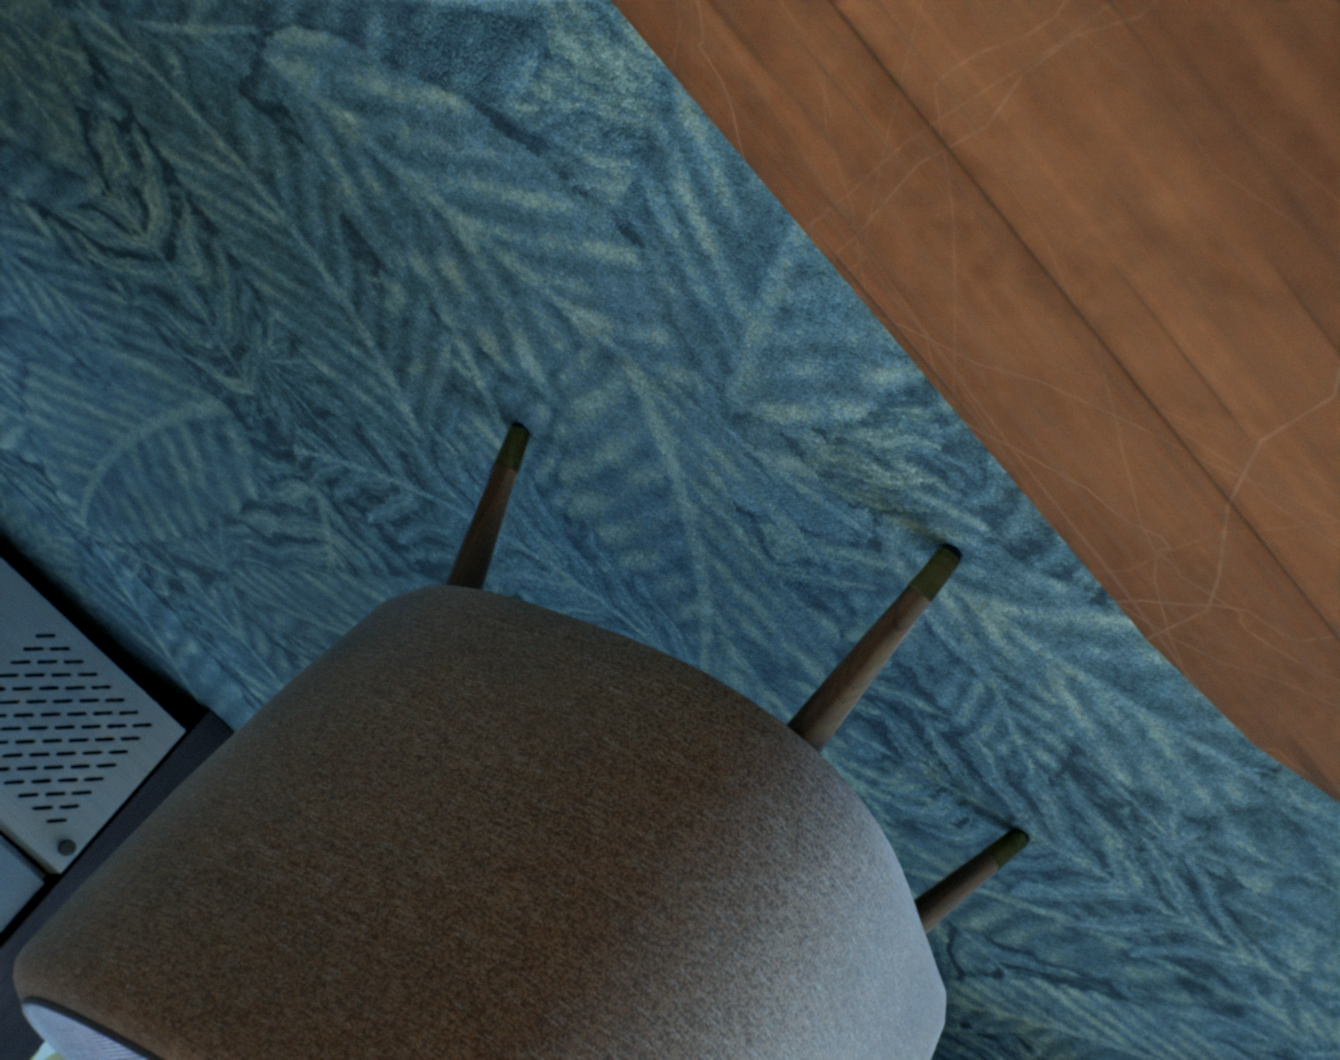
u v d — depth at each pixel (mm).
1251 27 154
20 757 3190
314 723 1799
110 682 3286
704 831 1676
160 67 2015
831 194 194
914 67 176
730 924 1655
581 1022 1567
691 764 1707
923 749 2164
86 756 3247
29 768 3328
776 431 1884
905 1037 1882
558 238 1853
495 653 1810
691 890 1649
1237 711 218
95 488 2941
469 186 1871
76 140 2218
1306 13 150
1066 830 2121
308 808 1709
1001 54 169
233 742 1856
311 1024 1550
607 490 2134
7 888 3168
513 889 1617
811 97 185
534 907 1608
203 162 2103
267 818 1714
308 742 1778
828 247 199
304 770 1749
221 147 2062
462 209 1904
